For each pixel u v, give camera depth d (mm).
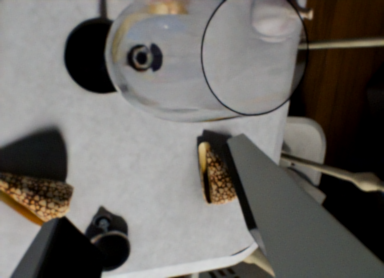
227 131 440
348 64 1424
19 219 347
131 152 387
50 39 327
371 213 1706
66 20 330
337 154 1505
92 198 377
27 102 329
